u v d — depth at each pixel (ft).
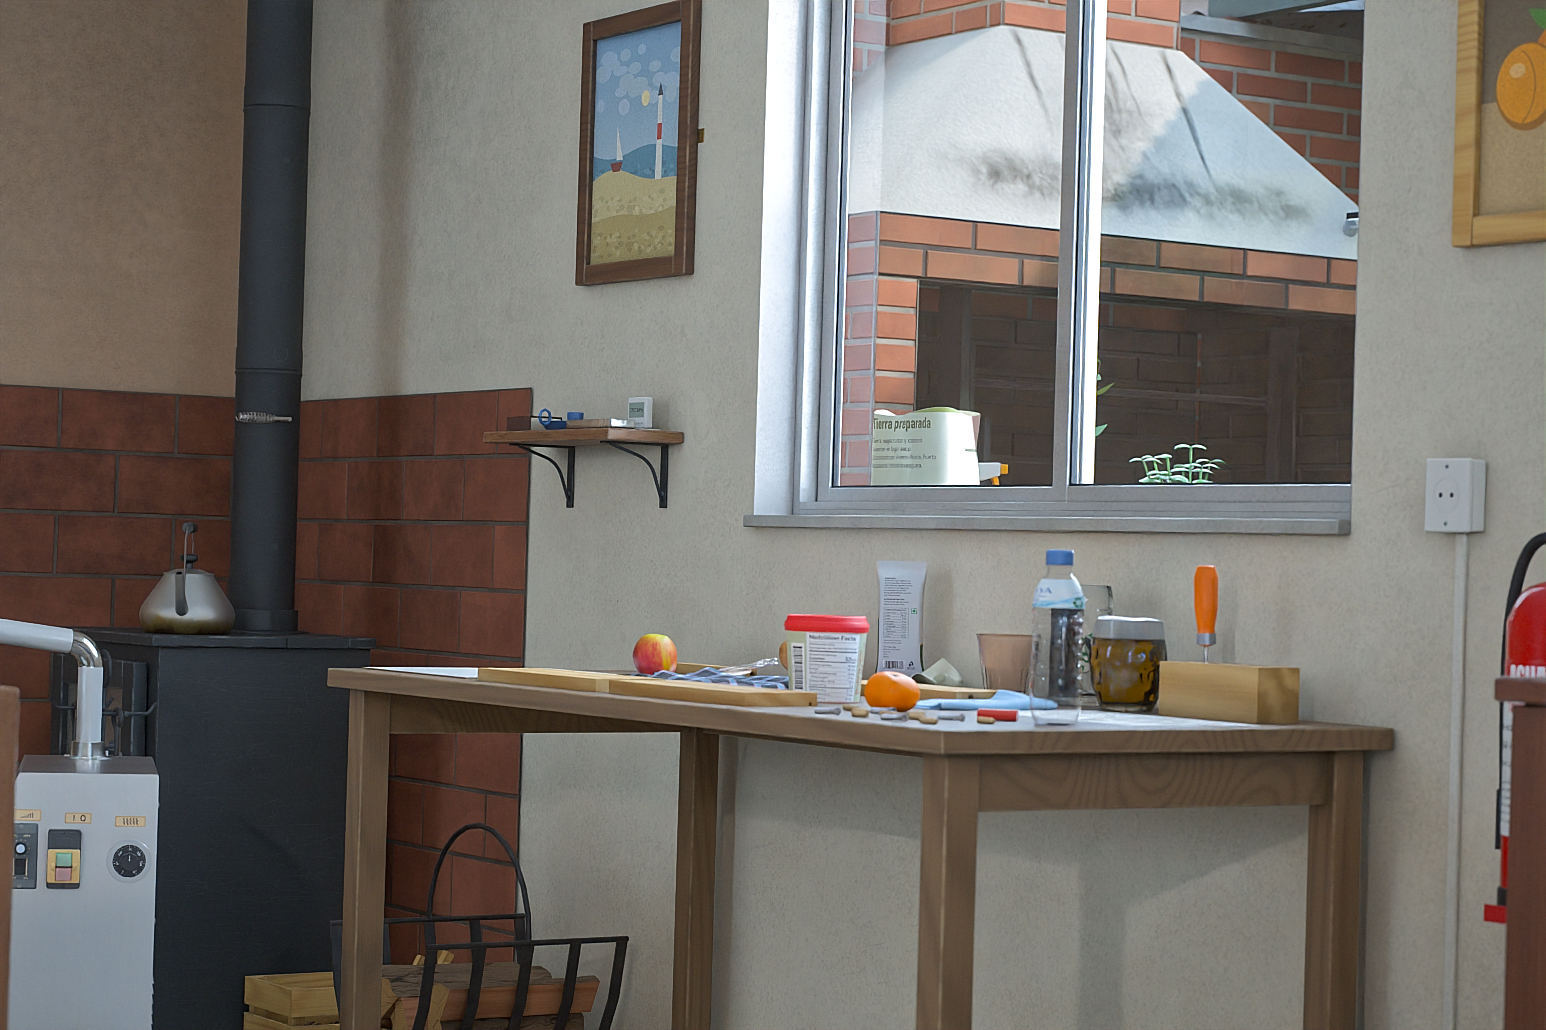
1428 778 13.239
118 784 15.677
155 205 21.740
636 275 18.473
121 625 21.598
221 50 21.993
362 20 21.697
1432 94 13.347
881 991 16.384
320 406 21.995
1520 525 12.862
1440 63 13.314
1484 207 13.033
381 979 16.405
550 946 19.199
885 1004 16.352
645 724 17.298
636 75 18.619
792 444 17.640
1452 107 13.249
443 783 20.345
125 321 21.628
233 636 19.399
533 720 16.926
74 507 21.415
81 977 15.636
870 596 16.572
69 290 21.413
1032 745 12.335
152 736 19.230
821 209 17.652
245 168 20.314
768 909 17.269
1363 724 13.566
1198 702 13.716
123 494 21.601
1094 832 15.016
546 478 19.417
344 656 19.841
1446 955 13.090
